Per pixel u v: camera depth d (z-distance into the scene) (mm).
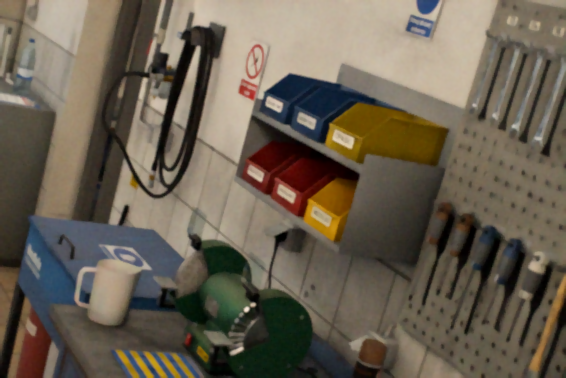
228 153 3417
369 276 2612
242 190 3289
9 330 3404
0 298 4889
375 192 2304
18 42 6057
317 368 2670
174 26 3972
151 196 3751
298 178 2640
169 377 2346
